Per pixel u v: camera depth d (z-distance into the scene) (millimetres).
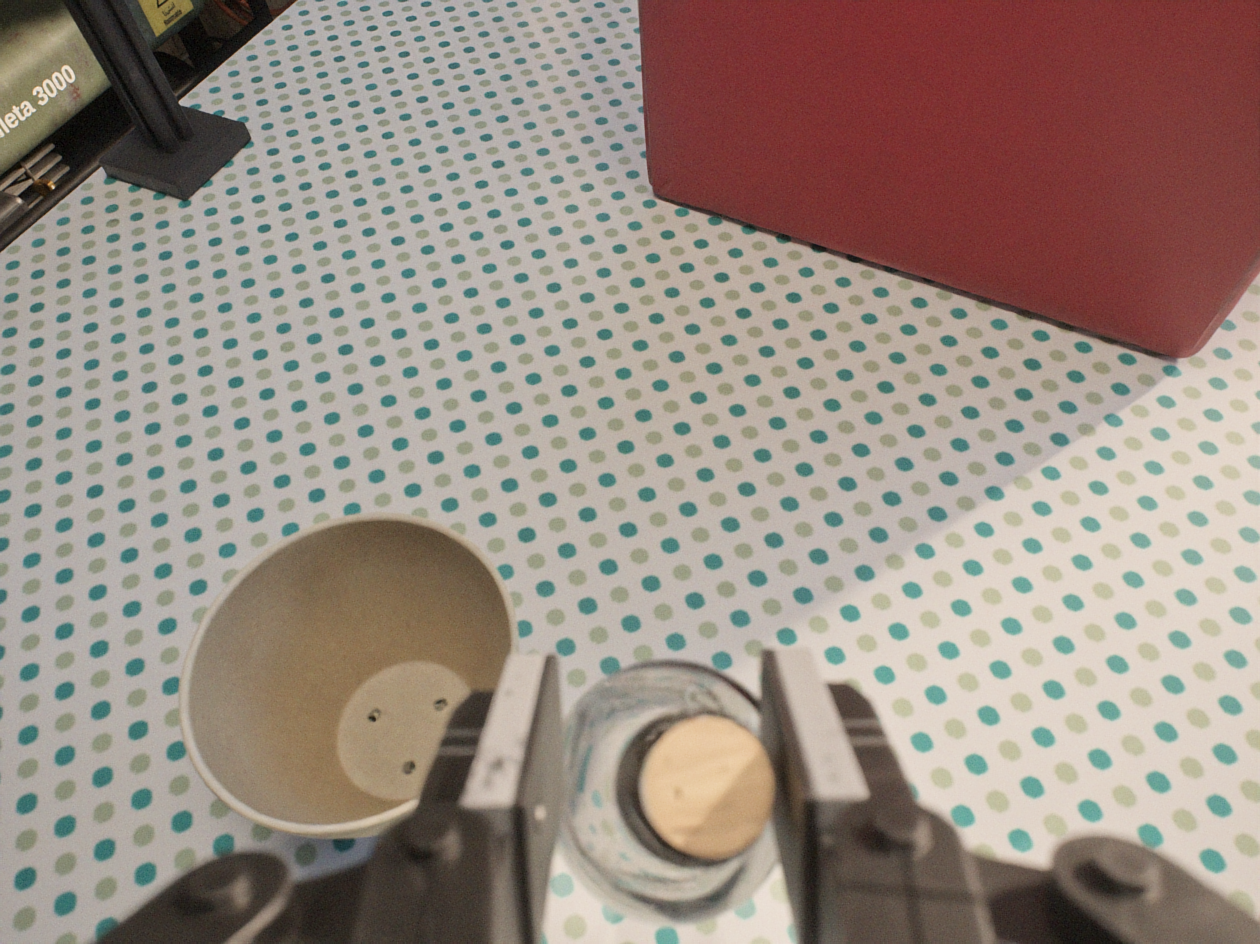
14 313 453
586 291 438
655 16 386
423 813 91
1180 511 352
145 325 443
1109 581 337
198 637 268
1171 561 340
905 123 366
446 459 387
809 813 93
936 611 335
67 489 390
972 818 294
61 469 396
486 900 79
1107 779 298
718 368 406
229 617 279
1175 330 379
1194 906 75
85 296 457
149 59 468
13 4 1078
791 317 421
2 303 458
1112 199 348
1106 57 310
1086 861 81
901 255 419
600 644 335
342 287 450
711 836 102
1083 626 328
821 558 350
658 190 466
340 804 289
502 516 369
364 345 427
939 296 423
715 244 451
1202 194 330
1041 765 302
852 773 96
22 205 1063
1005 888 85
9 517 383
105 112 1299
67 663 344
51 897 297
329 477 385
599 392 402
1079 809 293
